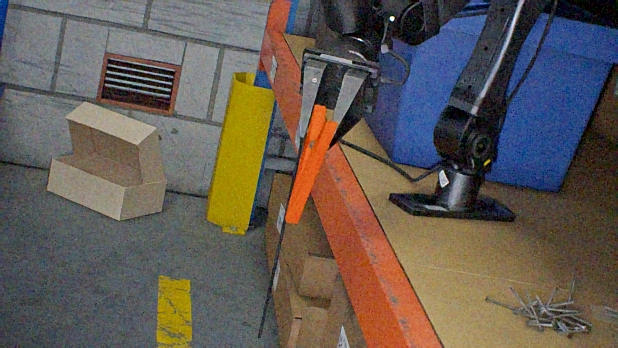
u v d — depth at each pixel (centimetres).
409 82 201.1
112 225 316.6
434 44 198.9
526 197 202.8
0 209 310.0
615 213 205.3
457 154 177.5
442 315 138.6
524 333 138.5
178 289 282.7
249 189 332.7
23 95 344.2
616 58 199.6
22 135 347.4
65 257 287.1
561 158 208.0
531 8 175.7
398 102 204.0
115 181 343.3
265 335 267.3
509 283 155.4
